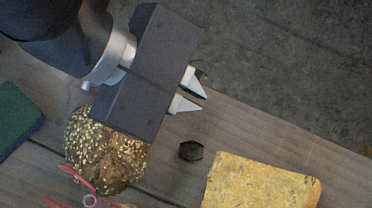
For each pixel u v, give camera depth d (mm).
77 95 1143
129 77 943
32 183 1127
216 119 1139
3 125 1105
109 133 1097
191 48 970
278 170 1025
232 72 1972
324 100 1963
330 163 1130
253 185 1022
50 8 803
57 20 825
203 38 1983
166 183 1127
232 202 1019
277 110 1960
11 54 1151
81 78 939
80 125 1103
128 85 944
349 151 1132
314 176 1128
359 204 1123
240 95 1964
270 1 1995
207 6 1994
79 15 895
